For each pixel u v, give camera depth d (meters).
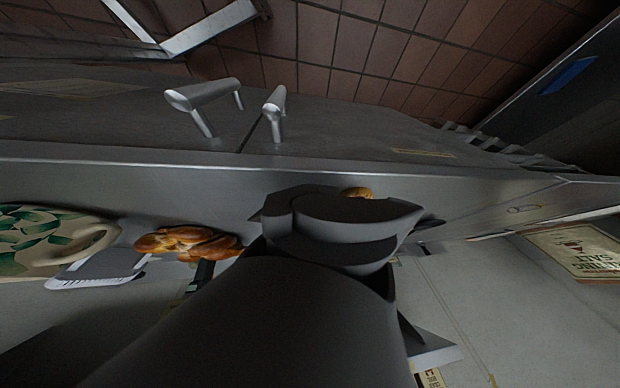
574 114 0.725
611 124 0.676
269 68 0.573
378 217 0.052
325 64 0.579
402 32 0.518
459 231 0.617
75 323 0.455
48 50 0.227
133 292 0.529
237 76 0.586
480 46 0.574
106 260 0.305
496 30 0.537
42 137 0.137
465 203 0.290
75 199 0.154
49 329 0.436
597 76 0.568
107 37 0.308
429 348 0.381
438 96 0.736
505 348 0.562
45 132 0.144
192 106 0.144
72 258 0.147
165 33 0.469
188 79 0.470
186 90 0.142
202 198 0.177
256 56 0.538
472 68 0.640
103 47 0.300
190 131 0.191
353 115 0.418
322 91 0.665
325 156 0.193
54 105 0.191
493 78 0.685
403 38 0.533
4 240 0.130
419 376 0.377
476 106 0.806
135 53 0.352
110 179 0.132
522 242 0.941
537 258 0.884
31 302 0.475
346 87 0.660
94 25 0.442
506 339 0.584
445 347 0.379
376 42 0.535
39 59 0.229
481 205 0.312
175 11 0.433
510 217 0.455
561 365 0.548
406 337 0.449
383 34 0.518
